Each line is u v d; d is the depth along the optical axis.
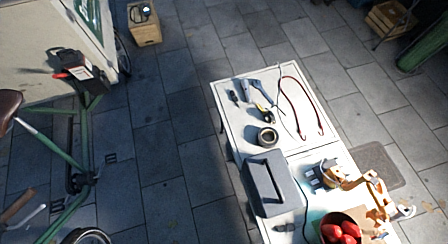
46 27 1.011
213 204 1.667
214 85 1.257
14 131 1.988
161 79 2.183
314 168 1.008
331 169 0.935
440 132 1.851
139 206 1.679
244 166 0.919
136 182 1.757
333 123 1.918
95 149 1.889
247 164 0.863
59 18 0.992
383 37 2.088
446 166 1.731
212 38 2.392
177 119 1.986
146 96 2.102
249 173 0.852
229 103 1.199
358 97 2.021
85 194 1.387
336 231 0.816
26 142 1.938
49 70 1.234
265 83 1.247
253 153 1.075
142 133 1.938
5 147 1.922
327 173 0.975
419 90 2.031
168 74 2.204
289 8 2.553
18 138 1.957
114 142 1.911
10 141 1.947
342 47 2.279
